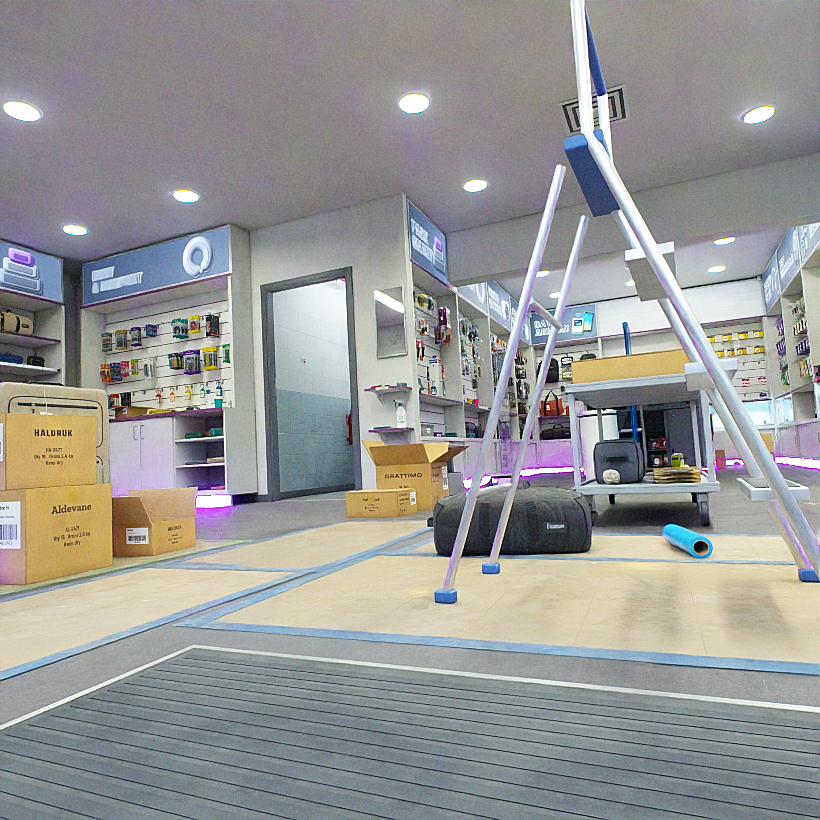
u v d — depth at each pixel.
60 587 1.758
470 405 6.499
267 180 4.852
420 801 0.556
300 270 5.593
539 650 0.965
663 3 3.151
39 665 1.028
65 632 1.242
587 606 1.222
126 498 2.308
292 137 4.238
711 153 4.809
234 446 5.400
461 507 1.924
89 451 2.125
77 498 2.031
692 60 3.632
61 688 0.914
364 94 3.789
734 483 4.640
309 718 0.752
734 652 0.907
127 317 6.482
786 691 0.758
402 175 4.893
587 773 0.589
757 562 1.562
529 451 9.071
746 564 1.552
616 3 3.133
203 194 5.036
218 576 1.800
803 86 3.963
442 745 0.665
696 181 5.235
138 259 6.087
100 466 2.794
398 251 5.176
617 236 5.487
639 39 3.419
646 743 0.642
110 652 1.087
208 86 3.626
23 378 6.208
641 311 9.085
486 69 3.610
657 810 0.524
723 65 3.696
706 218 5.187
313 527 3.057
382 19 3.155
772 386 8.317
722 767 0.586
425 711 0.754
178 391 6.120
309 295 6.732
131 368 6.228
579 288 8.594
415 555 1.987
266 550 2.304
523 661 0.921
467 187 5.140
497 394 1.291
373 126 4.156
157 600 1.506
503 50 3.449
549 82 3.770
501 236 5.947
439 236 6.030
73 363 6.772
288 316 6.314
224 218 5.539
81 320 6.369
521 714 0.730
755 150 4.800
